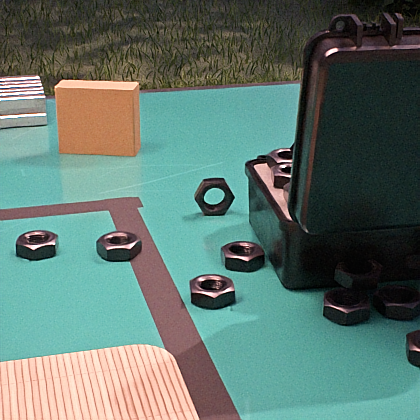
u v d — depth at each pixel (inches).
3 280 29.27
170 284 29.03
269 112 47.88
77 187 37.25
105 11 226.37
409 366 24.55
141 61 182.54
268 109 48.43
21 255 30.82
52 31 212.64
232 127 45.30
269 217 29.68
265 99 50.33
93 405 22.51
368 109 23.87
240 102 49.72
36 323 26.65
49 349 25.28
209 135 44.03
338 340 25.82
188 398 22.82
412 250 28.73
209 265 30.39
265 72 164.40
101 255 30.89
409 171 25.31
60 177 38.36
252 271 29.98
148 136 43.83
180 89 52.76
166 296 28.26
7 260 30.68
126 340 25.76
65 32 202.05
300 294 28.46
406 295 27.71
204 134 44.18
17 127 45.11
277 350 25.29
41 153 41.33
